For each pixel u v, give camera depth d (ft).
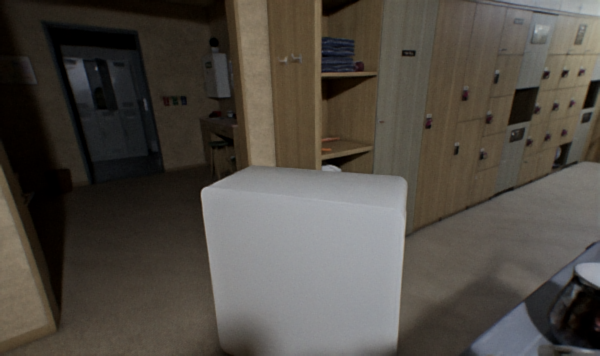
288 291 3.934
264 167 4.834
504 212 9.663
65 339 5.336
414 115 7.127
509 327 1.656
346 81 6.910
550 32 9.761
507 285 6.291
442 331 5.166
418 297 5.951
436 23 6.747
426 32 6.636
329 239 3.454
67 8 12.341
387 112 6.576
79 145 13.482
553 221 9.011
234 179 4.232
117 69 18.061
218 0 13.686
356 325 3.669
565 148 13.527
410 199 7.891
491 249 7.594
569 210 9.716
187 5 14.562
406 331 5.164
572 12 10.195
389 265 3.260
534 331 1.634
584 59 11.748
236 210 3.867
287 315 4.066
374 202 3.222
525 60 9.379
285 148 6.674
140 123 19.347
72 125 13.219
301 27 5.351
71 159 13.476
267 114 6.800
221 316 4.599
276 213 3.636
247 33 6.121
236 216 3.897
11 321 5.140
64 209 11.165
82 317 5.806
